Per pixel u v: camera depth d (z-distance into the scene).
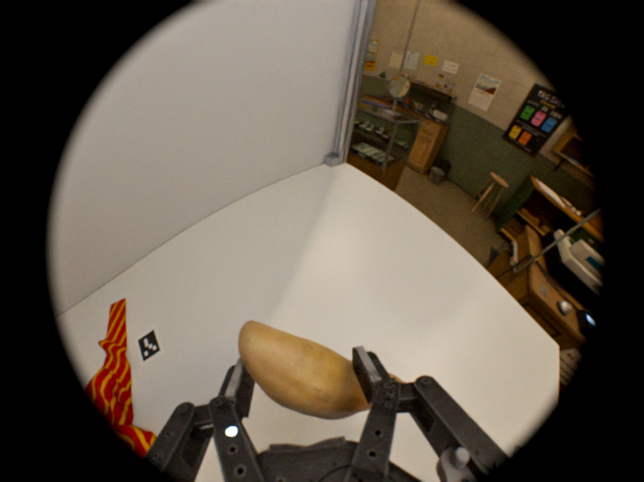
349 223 0.489
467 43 1.243
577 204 1.240
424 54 1.670
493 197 2.212
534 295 0.588
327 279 0.390
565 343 0.523
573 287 0.563
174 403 0.197
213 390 0.230
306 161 0.597
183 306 0.310
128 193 0.251
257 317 0.326
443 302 0.377
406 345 0.317
